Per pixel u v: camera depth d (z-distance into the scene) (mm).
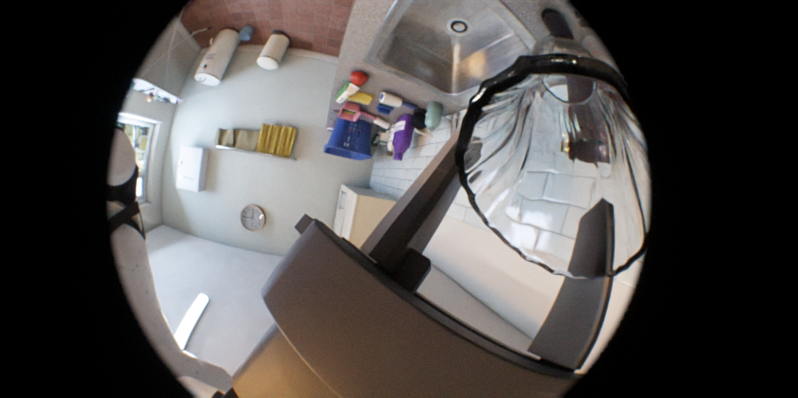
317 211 1840
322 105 1678
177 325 350
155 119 675
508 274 432
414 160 1120
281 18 912
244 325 716
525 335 289
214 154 1351
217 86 1201
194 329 436
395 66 559
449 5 309
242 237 1584
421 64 586
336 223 1757
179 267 792
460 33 423
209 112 1234
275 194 1662
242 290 1010
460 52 528
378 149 1894
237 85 1302
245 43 1169
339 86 776
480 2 247
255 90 1396
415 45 557
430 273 684
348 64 575
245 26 864
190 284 733
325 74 1620
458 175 56
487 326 359
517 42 310
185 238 1192
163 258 715
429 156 968
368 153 1277
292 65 1476
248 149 1431
